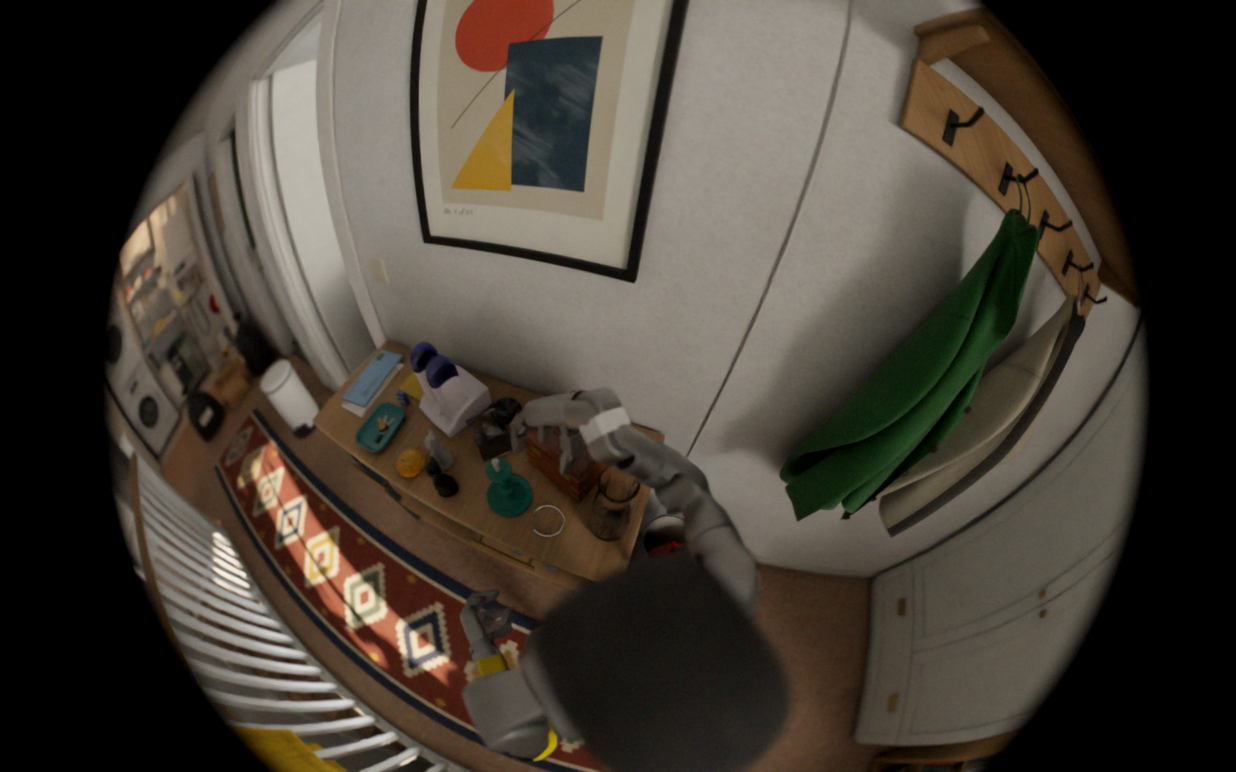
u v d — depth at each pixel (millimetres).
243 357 1327
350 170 486
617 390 769
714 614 109
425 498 596
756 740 65
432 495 605
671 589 121
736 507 1007
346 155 454
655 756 62
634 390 752
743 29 215
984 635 350
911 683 538
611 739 70
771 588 1234
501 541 571
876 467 440
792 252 432
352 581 933
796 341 537
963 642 430
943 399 332
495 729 151
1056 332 177
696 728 68
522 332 725
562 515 627
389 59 277
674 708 75
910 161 254
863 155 286
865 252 383
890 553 1014
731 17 205
